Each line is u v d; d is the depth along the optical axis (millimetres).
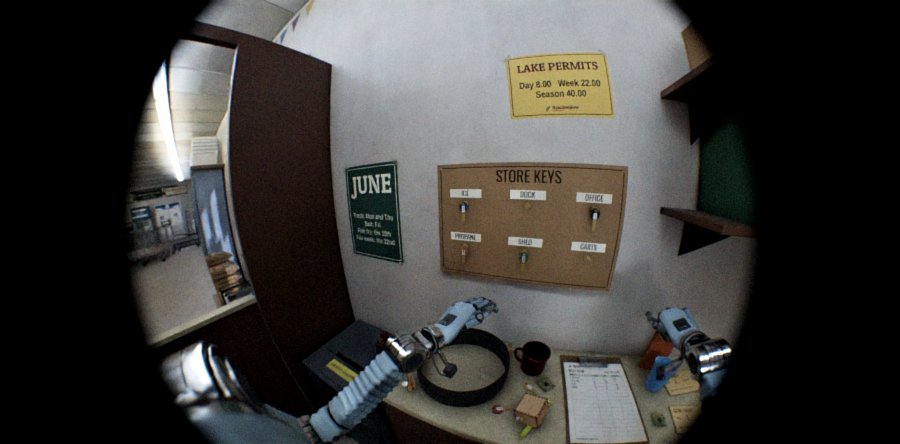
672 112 311
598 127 423
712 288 313
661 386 290
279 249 661
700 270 336
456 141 603
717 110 184
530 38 432
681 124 306
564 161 485
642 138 373
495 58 491
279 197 650
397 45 606
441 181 631
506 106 516
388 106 677
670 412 224
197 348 74
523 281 583
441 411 410
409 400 443
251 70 443
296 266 732
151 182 3611
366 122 734
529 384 464
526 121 504
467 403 413
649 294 428
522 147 525
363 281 935
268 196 608
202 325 362
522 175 525
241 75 417
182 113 1314
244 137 490
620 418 280
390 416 475
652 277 419
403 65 616
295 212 721
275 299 636
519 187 535
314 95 715
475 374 528
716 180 241
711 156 249
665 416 224
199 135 2162
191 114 1455
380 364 328
